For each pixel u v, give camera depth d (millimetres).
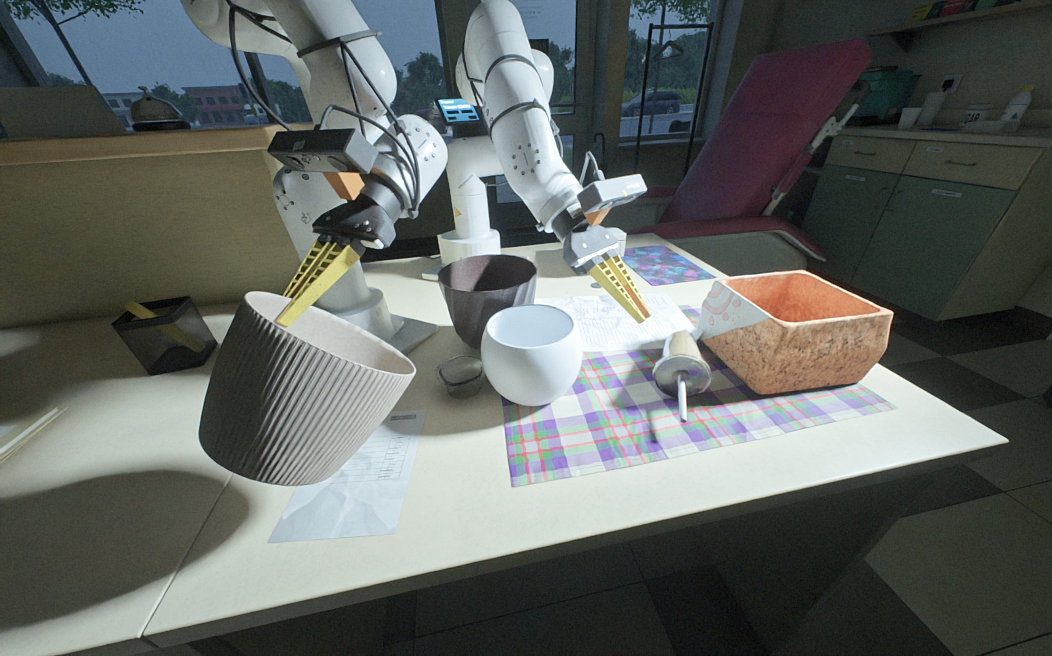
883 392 503
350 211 412
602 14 2895
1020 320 1899
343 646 649
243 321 278
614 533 362
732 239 1452
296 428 282
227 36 402
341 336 413
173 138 579
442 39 2860
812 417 468
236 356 274
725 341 555
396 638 907
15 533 382
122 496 414
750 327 504
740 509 387
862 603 927
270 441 280
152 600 322
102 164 670
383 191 407
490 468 425
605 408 497
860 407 480
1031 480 1191
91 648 297
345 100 406
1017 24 1776
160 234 745
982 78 1915
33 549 366
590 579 1000
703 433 454
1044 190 1536
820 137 1387
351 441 320
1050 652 832
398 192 420
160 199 715
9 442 468
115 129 703
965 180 1655
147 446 477
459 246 854
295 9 366
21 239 706
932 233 1797
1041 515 1094
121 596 326
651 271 884
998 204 1565
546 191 485
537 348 436
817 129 1381
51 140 553
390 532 365
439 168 452
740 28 2993
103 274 763
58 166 660
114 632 303
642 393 521
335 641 623
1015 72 1803
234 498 406
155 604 320
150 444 479
